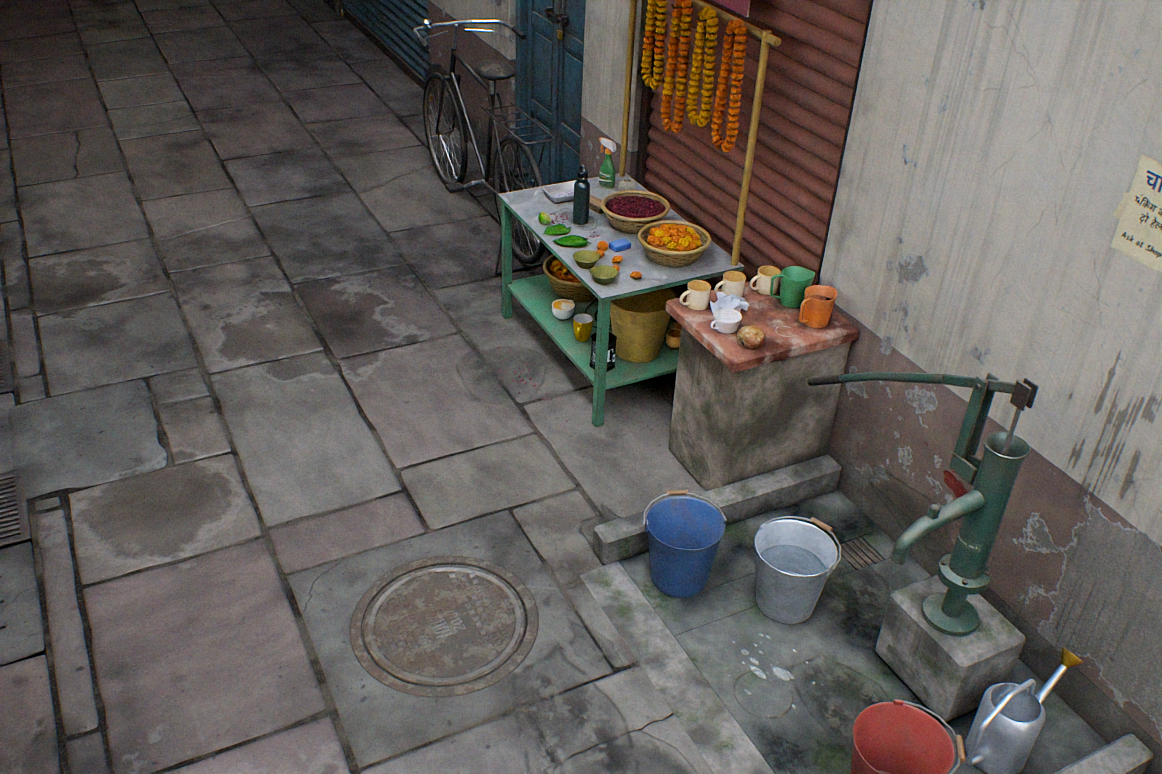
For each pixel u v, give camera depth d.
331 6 9.655
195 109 7.542
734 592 3.815
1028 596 3.512
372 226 6.149
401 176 6.737
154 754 3.200
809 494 4.244
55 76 8.028
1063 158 2.997
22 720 3.276
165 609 3.680
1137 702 3.192
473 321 5.320
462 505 4.169
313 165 6.824
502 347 5.130
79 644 3.538
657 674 3.508
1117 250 2.907
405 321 5.301
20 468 4.267
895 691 3.478
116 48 8.599
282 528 4.032
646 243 4.412
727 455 4.059
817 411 4.146
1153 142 2.731
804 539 3.753
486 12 6.471
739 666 3.538
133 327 5.162
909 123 3.502
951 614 3.322
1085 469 3.180
